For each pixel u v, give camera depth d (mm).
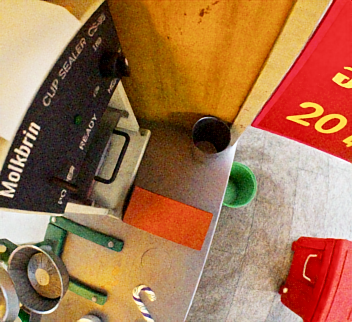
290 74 248
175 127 556
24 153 146
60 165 203
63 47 149
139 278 459
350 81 204
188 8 204
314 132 352
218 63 282
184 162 530
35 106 143
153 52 299
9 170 133
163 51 291
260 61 249
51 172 191
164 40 268
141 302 434
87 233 467
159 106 469
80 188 366
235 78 301
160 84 382
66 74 167
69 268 466
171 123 539
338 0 117
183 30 240
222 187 511
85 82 201
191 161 531
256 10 177
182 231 434
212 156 435
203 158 462
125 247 480
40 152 166
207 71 307
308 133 364
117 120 401
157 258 472
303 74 237
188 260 468
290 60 217
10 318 161
